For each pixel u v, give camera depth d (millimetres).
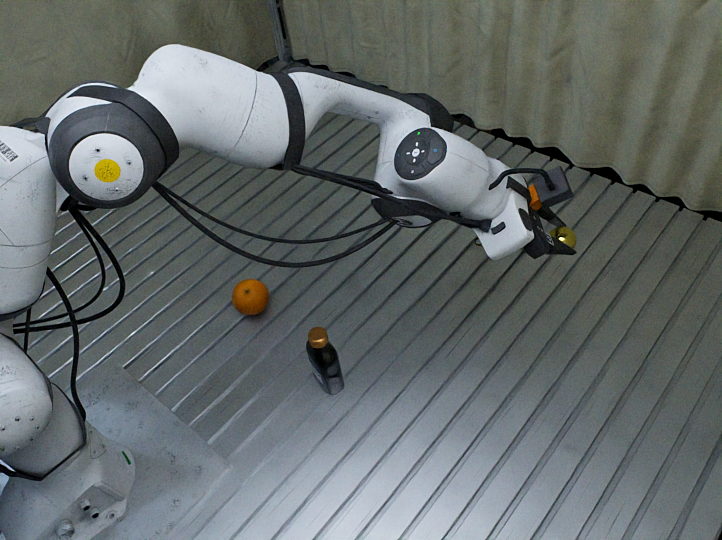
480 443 971
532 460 944
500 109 1461
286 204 1395
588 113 1276
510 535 874
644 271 1164
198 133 669
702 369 1016
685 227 1227
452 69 1464
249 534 913
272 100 688
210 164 1523
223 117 663
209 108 655
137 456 1005
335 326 1152
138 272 1299
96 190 596
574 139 1355
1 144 613
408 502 920
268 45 1808
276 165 779
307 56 1810
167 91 638
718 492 883
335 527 907
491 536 887
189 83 642
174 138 633
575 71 1268
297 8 1703
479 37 1351
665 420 964
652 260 1180
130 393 1088
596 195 1313
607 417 978
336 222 1339
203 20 1606
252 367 1115
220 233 1354
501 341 1093
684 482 898
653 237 1218
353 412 1030
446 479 950
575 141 1353
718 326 1068
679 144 1189
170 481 970
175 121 651
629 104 1237
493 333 1106
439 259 1237
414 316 1149
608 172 1796
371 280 1219
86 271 1317
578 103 1299
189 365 1131
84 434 855
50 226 672
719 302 1115
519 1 1240
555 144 1428
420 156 734
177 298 1243
